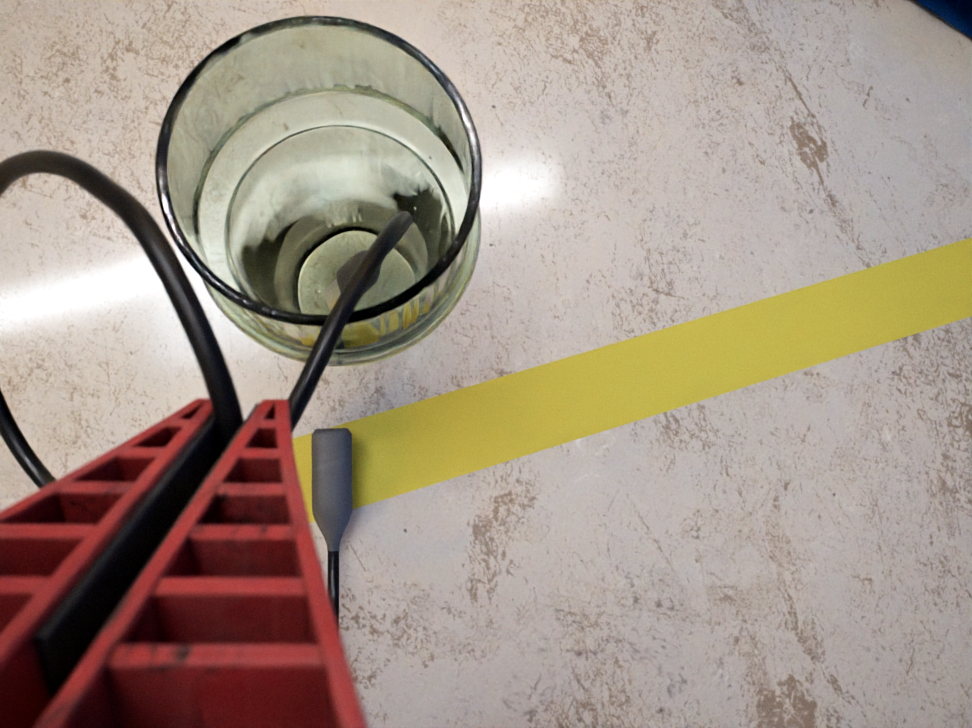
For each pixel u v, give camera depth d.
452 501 0.289
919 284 0.320
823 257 0.317
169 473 0.102
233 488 0.097
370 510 0.286
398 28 0.310
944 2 0.335
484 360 0.297
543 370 0.299
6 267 0.283
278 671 0.068
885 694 0.297
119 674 0.067
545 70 0.314
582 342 0.302
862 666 0.298
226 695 0.069
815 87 0.326
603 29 0.319
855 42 0.331
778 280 0.314
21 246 0.284
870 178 0.324
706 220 0.314
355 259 0.256
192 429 0.114
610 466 0.297
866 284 0.317
